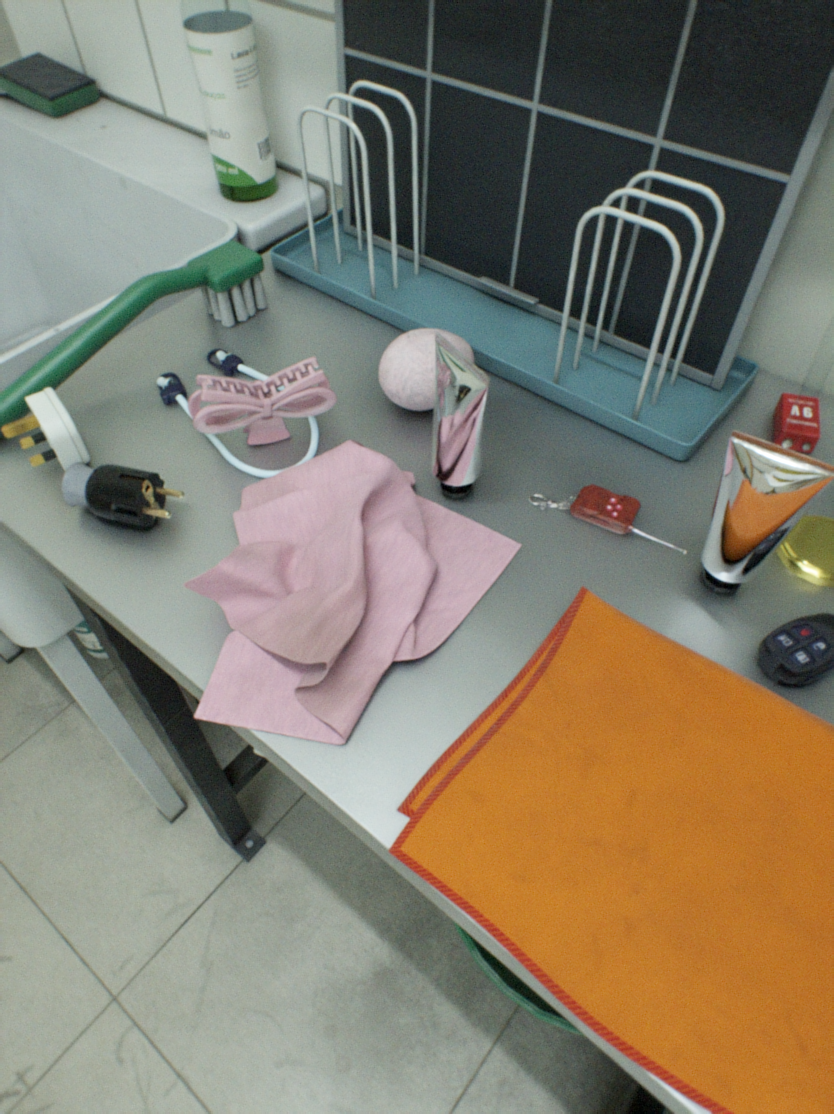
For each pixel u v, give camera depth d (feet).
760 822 1.253
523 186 1.972
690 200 1.883
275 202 2.571
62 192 3.072
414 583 1.504
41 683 4.640
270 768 4.269
